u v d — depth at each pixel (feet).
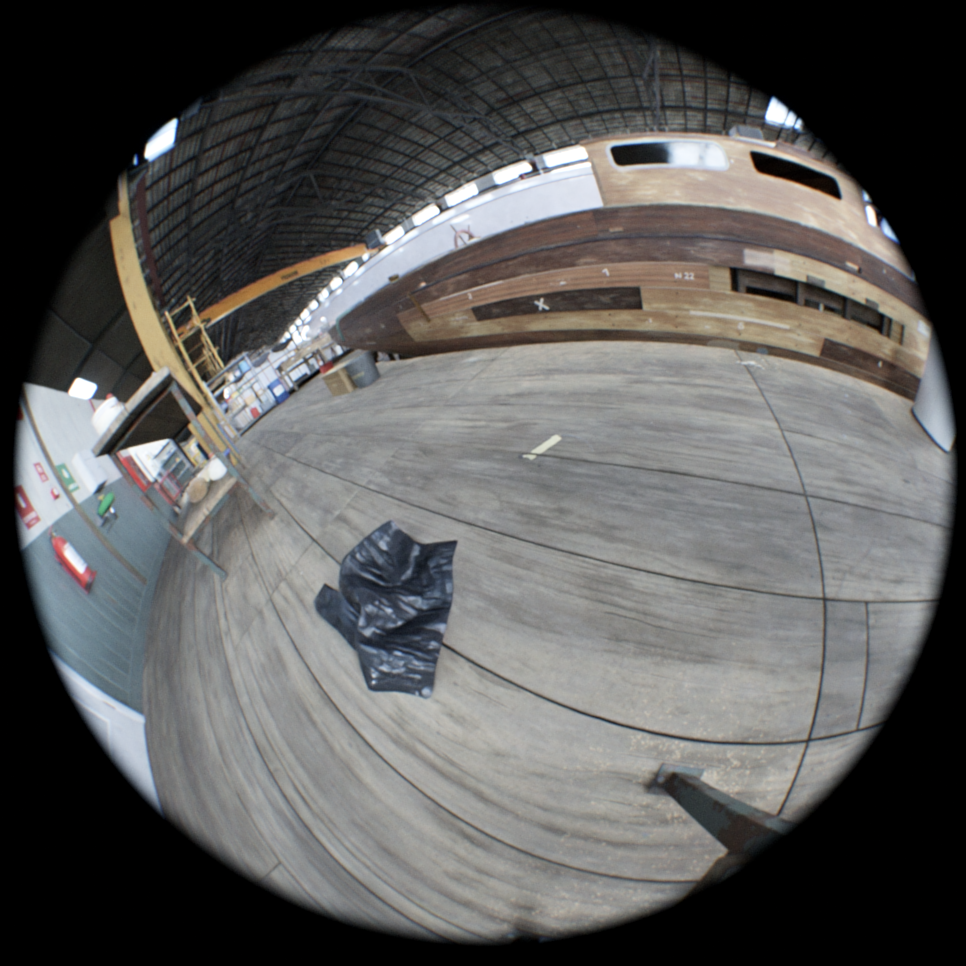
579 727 0.783
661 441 1.881
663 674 0.818
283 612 1.757
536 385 3.269
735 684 0.592
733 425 1.686
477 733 0.879
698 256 2.083
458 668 1.175
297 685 1.203
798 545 0.823
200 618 1.935
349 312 7.703
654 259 2.511
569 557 1.482
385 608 1.358
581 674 0.978
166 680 1.069
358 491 2.776
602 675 0.938
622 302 3.323
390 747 0.860
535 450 2.312
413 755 0.817
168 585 3.033
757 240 1.299
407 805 0.571
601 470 1.893
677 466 1.650
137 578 2.708
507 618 1.326
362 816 0.479
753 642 0.678
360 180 22.554
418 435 3.263
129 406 0.990
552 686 0.979
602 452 2.024
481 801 0.579
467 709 0.989
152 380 1.207
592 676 0.952
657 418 2.093
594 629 1.125
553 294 3.834
